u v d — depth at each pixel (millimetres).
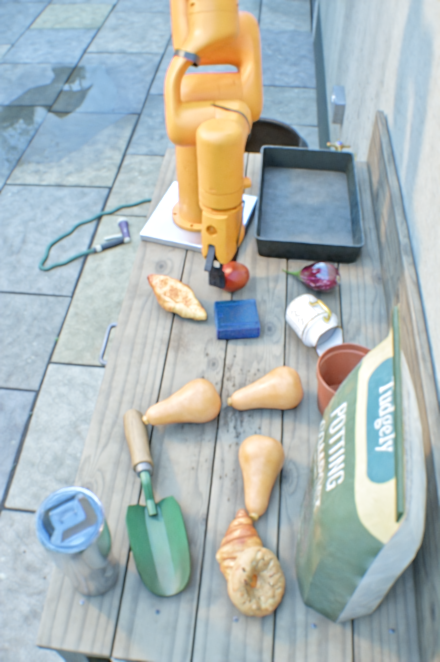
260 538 847
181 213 1259
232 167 936
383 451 574
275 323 1114
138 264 1215
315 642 753
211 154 916
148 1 4503
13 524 1747
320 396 950
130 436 913
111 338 2225
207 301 1149
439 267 894
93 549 667
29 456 1899
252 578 781
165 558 819
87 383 2091
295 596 793
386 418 594
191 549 836
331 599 720
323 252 1200
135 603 785
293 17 4293
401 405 563
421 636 740
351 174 1372
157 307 1138
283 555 831
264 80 3583
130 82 3561
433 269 925
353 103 1922
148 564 805
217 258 1074
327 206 1340
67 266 2479
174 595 793
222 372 1040
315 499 671
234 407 978
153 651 745
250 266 1214
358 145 1768
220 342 1083
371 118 1566
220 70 3671
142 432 918
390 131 1311
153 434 958
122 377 1030
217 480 906
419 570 783
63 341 2214
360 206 1258
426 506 783
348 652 744
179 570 801
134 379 1028
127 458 929
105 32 4089
